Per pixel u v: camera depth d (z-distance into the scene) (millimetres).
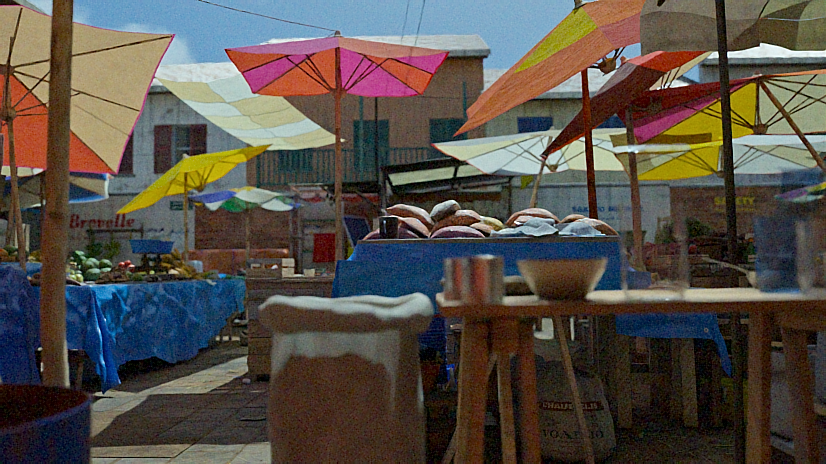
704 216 12143
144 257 6488
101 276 5240
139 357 5105
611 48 3506
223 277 10529
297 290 4972
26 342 4262
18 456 888
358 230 11481
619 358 3342
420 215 3131
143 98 5374
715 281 4768
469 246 2644
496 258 1165
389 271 2617
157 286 5644
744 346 3585
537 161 8614
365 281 2617
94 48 4897
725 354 3197
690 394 3310
